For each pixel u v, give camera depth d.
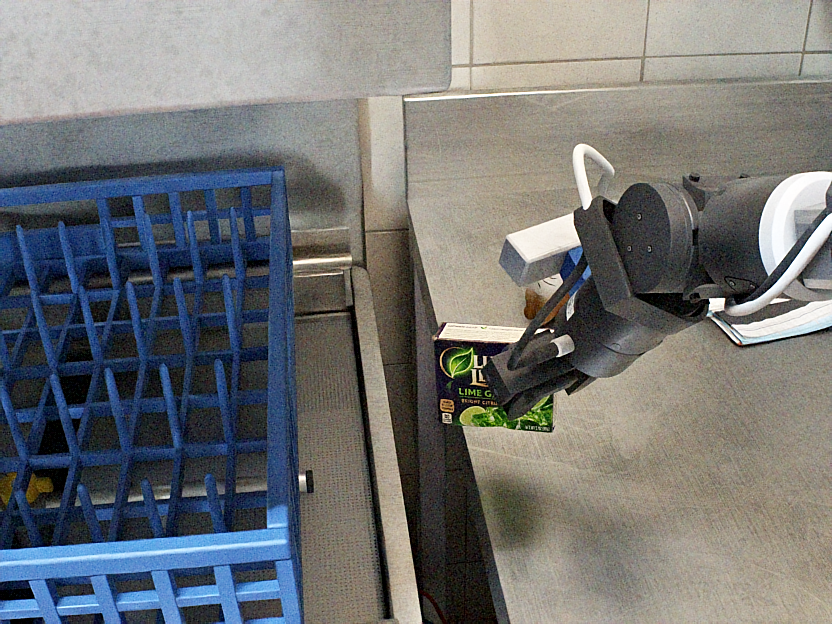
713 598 0.614
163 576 0.537
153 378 1.019
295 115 0.994
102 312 1.070
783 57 1.099
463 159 1.079
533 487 0.706
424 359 1.162
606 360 0.580
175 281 0.784
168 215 0.952
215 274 0.979
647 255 0.488
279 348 0.687
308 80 0.308
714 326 0.875
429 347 1.154
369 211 1.144
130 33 0.292
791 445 0.736
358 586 0.779
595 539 0.661
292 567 0.545
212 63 0.301
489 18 1.034
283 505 0.556
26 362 1.046
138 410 0.764
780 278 0.404
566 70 1.077
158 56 0.297
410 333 1.248
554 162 1.094
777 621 0.595
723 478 0.708
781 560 0.638
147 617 0.753
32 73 0.294
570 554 0.650
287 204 0.959
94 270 0.969
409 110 1.039
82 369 0.819
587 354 0.583
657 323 0.529
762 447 0.735
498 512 0.685
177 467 0.706
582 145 0.539
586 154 0.547
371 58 0.306
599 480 0.710
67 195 0.921
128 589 0.777
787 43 1.090
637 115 1.075
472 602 1.557
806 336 0.858
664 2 1.046
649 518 0.676
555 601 0.617
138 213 0.942
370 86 0.312
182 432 0.740
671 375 0.815
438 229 1.037
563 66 1.074
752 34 1.079
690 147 1.105
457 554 1.488
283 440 0.604
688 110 1.079
